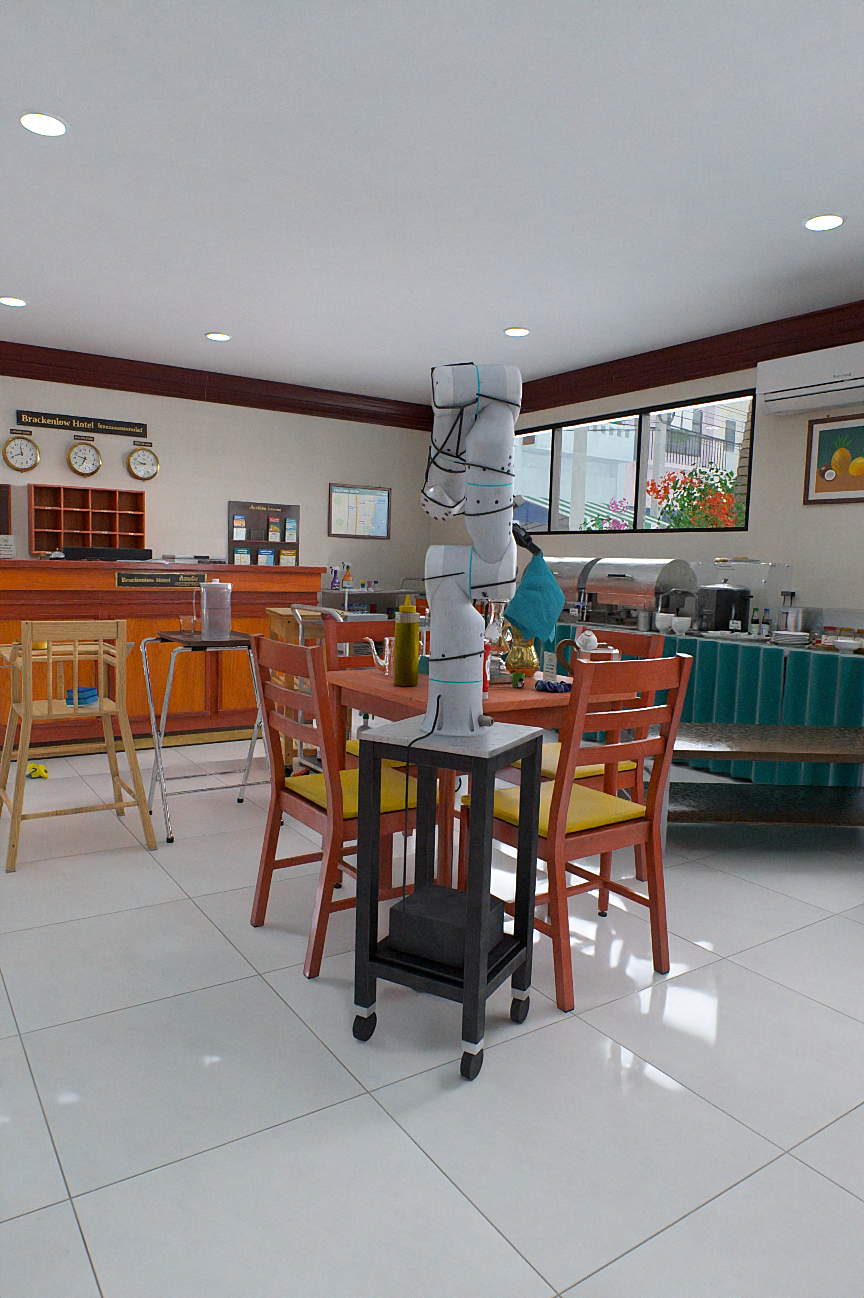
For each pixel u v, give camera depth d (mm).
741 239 3758
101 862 3035
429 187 3351
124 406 6536
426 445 8135
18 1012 2010
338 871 2862
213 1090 1743
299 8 2255
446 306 4914
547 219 3627
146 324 5453
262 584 5095
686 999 2182
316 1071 1824
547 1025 2042
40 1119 1625
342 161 3148
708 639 4689
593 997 2182
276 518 7320
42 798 3806
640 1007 2136
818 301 4564
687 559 5670
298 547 7482
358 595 7892
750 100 2631
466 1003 1793
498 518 1787
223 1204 1427
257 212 3639
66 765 4421
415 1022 2037
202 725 5008
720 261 4039
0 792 3235
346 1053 1896
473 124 2851
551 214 3573
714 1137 1638
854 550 4689
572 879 3021
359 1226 1389
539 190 3346
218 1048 1897
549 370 6430
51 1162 1508
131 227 3832
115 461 6544
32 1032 1928
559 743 3201
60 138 3003
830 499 4776
